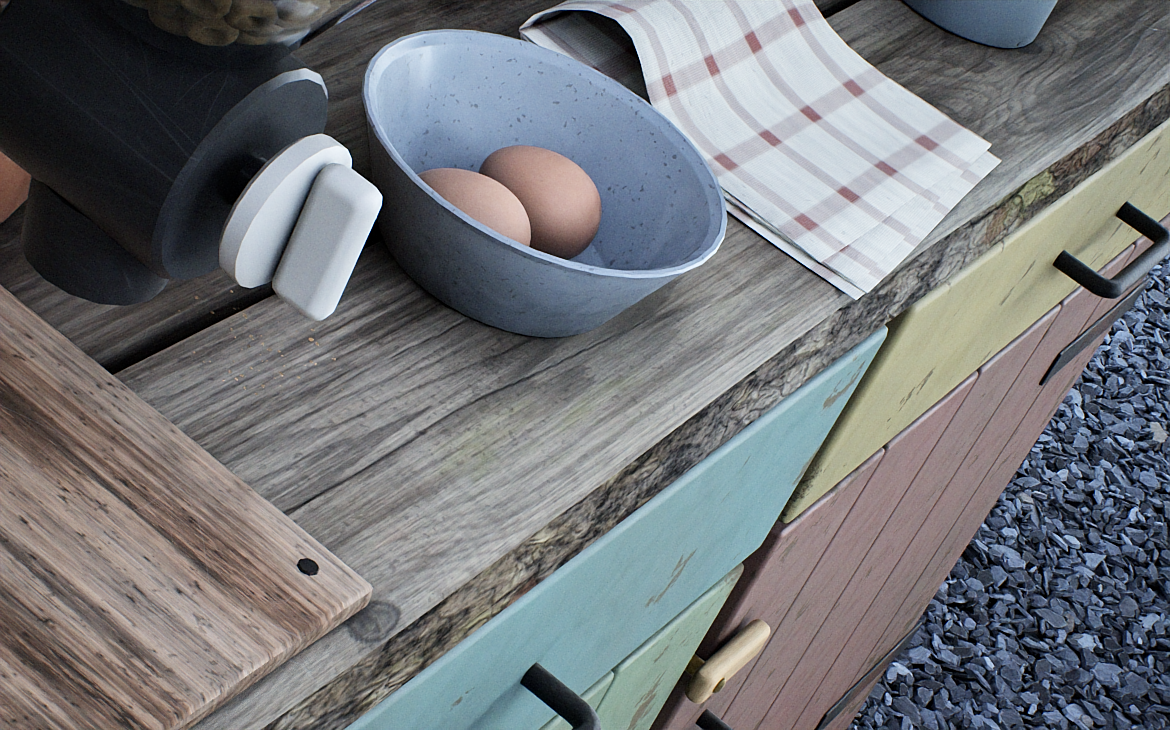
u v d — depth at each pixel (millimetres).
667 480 1069
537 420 1024
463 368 1031
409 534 941
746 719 1664
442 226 1018
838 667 1879
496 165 1089
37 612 825
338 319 1022
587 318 1055
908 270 1251
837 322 1191
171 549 870
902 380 1363
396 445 977
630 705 1305
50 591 834
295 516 925
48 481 872
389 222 1053
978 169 1330
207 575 868
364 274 1052
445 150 1121
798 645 1650
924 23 1443
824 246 1203
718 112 1251
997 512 2782
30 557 842
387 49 1077
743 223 1203
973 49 1443
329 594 884
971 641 2635
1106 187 1512
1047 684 2591
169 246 745
